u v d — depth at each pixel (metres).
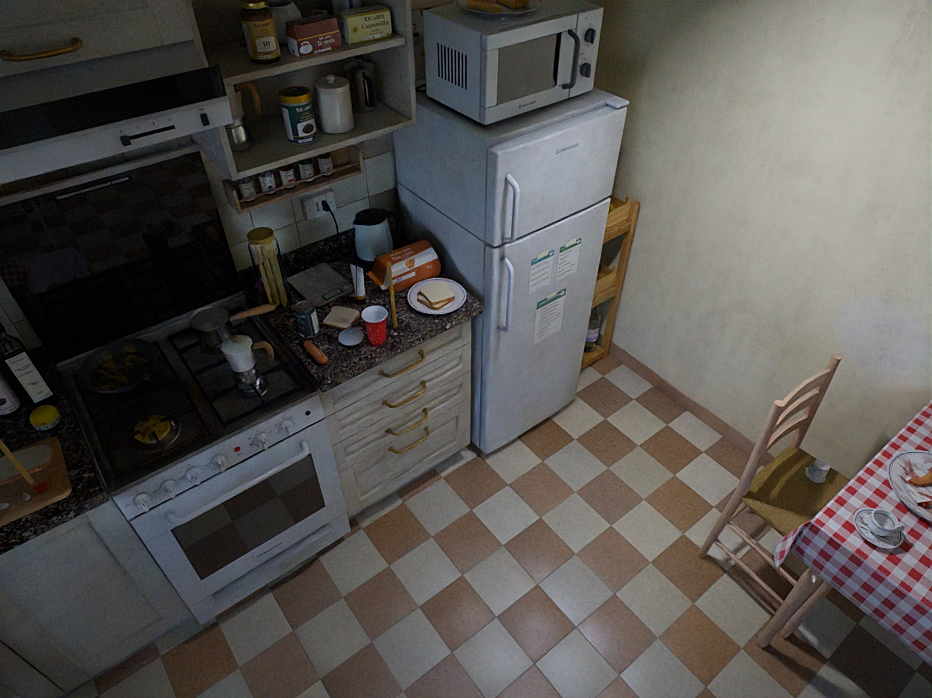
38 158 1.211
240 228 2.063
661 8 2.179
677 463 2.693
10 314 1.765
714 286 2.498
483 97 1.744
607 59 2.453
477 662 2.089
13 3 1.161
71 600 1.722
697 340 2.692
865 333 2.080
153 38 1.329
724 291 2.469
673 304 2.716
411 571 2.330
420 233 2.302
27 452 1.590
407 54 1.763
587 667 2.076
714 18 2.043
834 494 2.052
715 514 2.506
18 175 1.206
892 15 1.657
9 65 1.205
